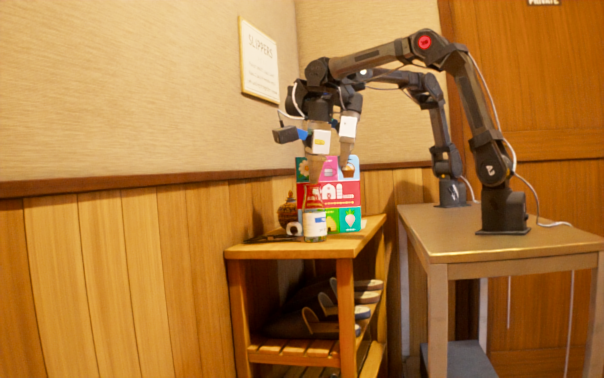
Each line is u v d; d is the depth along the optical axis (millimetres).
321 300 1380
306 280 1754
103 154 717
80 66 665
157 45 878
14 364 497
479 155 865
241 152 1261
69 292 613
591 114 1574
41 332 551
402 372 1709
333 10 1807
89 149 685
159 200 856
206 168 1061
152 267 820
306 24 1842
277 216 1494
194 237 976
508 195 859
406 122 1749
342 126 1247
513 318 1697
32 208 558
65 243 614
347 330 1034
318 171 1133
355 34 1788
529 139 1644
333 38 1814
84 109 675
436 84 1415
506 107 1674
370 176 1791
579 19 1562
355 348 1053
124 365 714
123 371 709
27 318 531
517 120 1664
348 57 1044
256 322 1275
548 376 1645
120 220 740
